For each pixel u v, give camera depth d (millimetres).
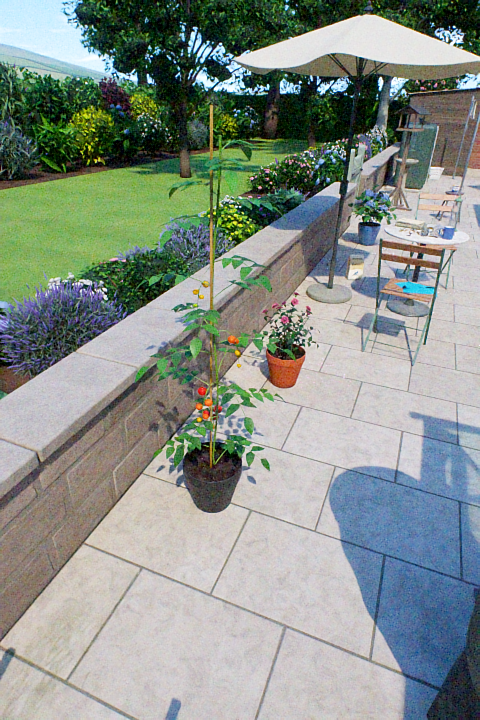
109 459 1995
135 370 1987
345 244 6211
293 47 3336
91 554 1890
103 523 2027
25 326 2399
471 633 1181
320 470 2363
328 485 2274
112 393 1854
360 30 3092
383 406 2885
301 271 4712
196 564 1863
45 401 1754
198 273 3102
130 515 2071
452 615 1708
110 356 2073
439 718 1353
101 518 2040
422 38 3096
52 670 1503
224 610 1698
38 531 1647
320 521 2073
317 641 1610
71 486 1776
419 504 2182
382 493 2236
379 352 3514
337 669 1533
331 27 3398
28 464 1483
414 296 3321
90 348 2133
